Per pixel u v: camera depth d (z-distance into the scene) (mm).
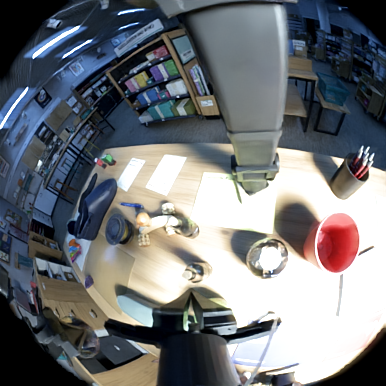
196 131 1935
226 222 315
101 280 335
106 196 451
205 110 1816
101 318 809
